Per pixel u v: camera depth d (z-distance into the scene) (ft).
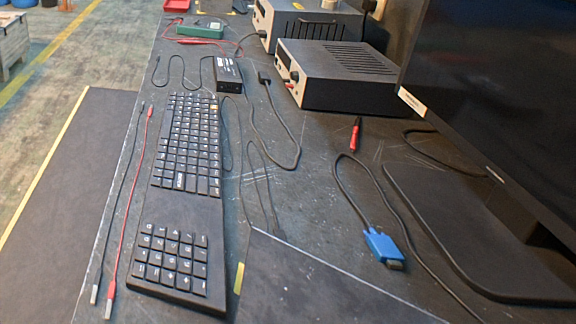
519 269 1.283
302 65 2.412
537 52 1.243
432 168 1.776
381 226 1.511
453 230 1.441
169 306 1.238
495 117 1.396
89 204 4.643
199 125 2.154
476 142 1.479
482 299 1.226
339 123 2.212
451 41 1.639
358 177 1.780
